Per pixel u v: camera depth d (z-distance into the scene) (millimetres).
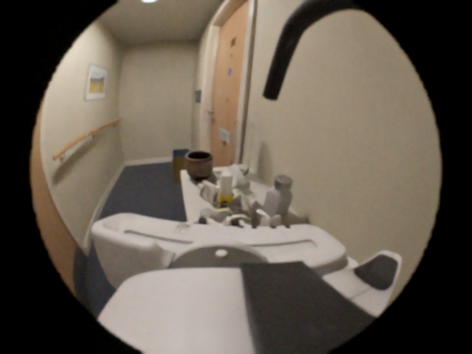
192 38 1722
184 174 475
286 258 73
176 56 1845
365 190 178
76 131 727
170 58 1822
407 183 95
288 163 370
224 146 1154
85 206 863
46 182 251
